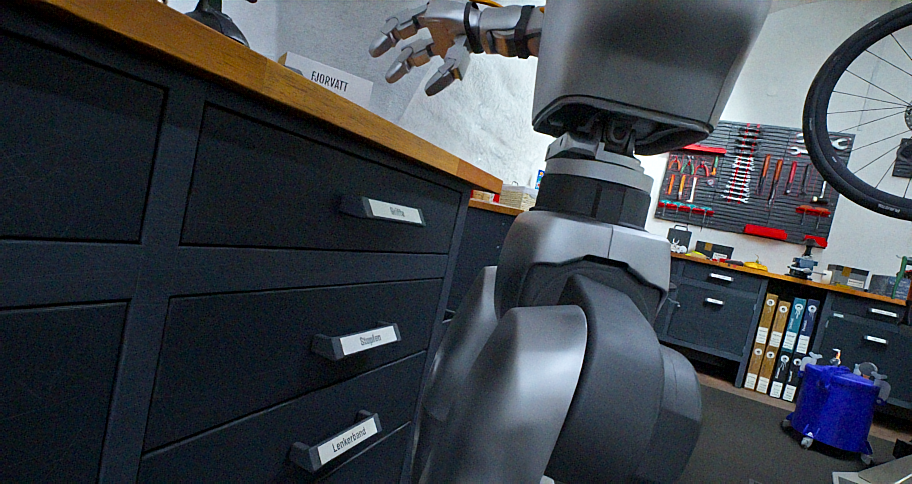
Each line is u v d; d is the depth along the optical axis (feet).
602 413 0.769
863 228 12.040
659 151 1.339
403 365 2.664
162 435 1.354
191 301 1.342
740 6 0.949
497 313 1.265
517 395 0.772
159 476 1.375
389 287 2.330
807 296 11.749
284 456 1.879
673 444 0.795
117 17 0.929
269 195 1.513
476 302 1.549
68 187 1.010
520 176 13.653
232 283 1.455
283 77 1.326
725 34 0.973
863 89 12.109
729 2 0.948
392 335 2.215
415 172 2.304
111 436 1.214
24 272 0.971
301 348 1.826
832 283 11.127
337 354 1.831
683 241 13.061
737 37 0.975
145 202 1.177
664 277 1.087
